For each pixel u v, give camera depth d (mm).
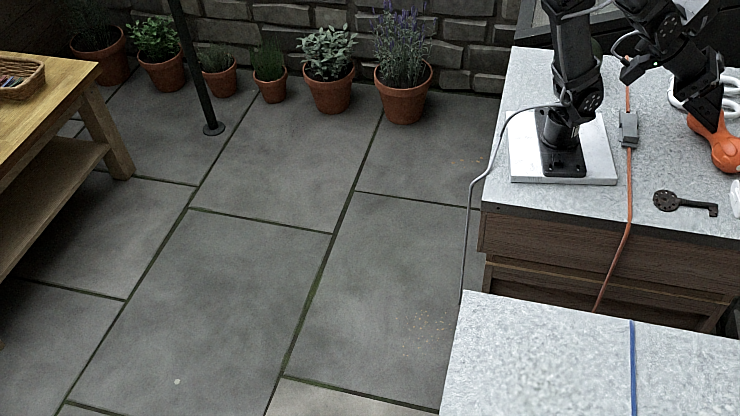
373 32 2613
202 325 1957
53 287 2096
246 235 2206
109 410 1780
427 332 1895
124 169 2402
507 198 1085
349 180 2369
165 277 2096
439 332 1893
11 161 1816
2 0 2517
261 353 1877
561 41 927
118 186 2416
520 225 1109
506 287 1328
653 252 1070
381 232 2179
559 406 823
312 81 2497
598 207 1059
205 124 2649
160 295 2046
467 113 2602
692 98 1079
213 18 2781
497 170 1134
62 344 1938
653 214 1041
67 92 2005
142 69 2965
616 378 845
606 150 1127
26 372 1877
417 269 2061
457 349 889
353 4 2539
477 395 840
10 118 1926
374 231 2184
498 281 1320
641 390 832
